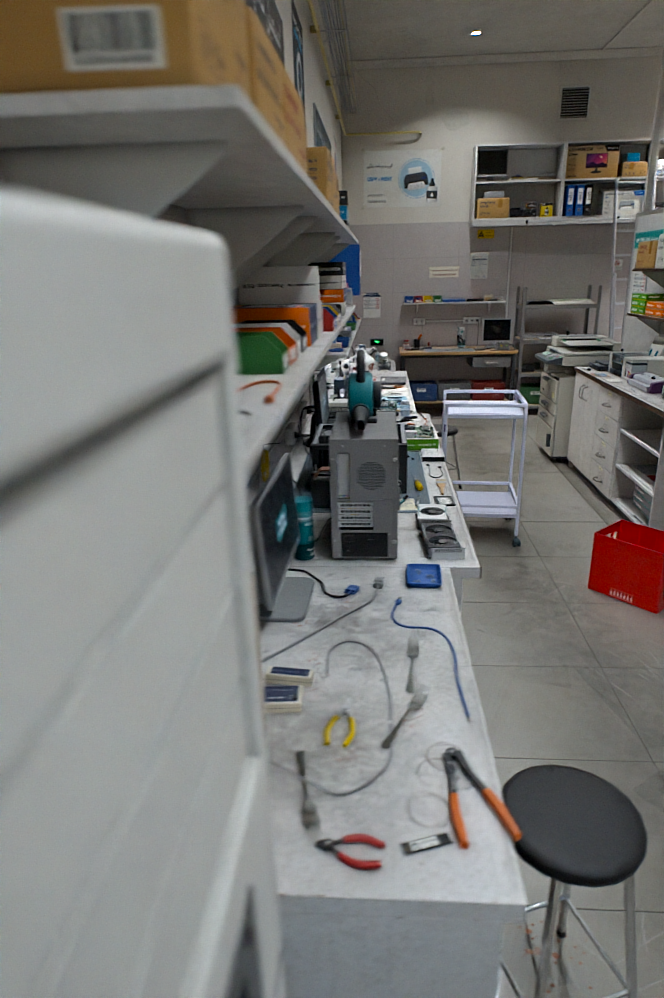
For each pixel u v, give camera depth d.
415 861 0.976
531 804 1.404
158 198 0.756
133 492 0.343
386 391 5.302
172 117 0.620
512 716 2.618
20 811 0.235
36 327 0.224
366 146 7.387
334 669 1.451
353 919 0.937
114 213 0.306
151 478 0.370
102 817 0.305
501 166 7.248
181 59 0.598
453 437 5.216
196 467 0.460
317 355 1.568
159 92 0.586
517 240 7.628
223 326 0.490
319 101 4.751
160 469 0.385
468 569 1.933
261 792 0.646
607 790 1.437
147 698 0.363
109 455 0.313
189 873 0.443
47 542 0.255
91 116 0.608
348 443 1.856
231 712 0.568
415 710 1.310
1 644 0.224
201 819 0.473
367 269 7.843
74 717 0.277
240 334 1.370
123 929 0.330
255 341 1.274
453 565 1.944
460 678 1.408
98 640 0.300
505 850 0.991
